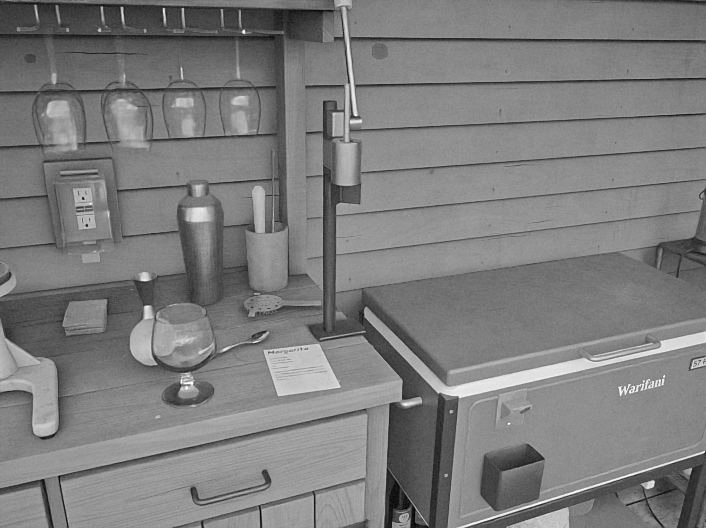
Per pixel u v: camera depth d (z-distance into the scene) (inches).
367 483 43.96
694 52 71.61
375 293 59.67
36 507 34.41
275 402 38.13
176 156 53.95
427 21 58.17
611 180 73.09
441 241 66.86
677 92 72.62
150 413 36.84
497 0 60.40
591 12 64.66
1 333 38.03
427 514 52.88
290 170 53.52
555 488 55.84
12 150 49.27
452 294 59.78
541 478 50.82
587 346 51.33
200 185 47.91
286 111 51.67
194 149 54.39
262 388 39.54
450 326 53.48
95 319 46.09
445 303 57.84
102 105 50.49
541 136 67.53
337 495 42.35
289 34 49.67
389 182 62.57
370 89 58.65
